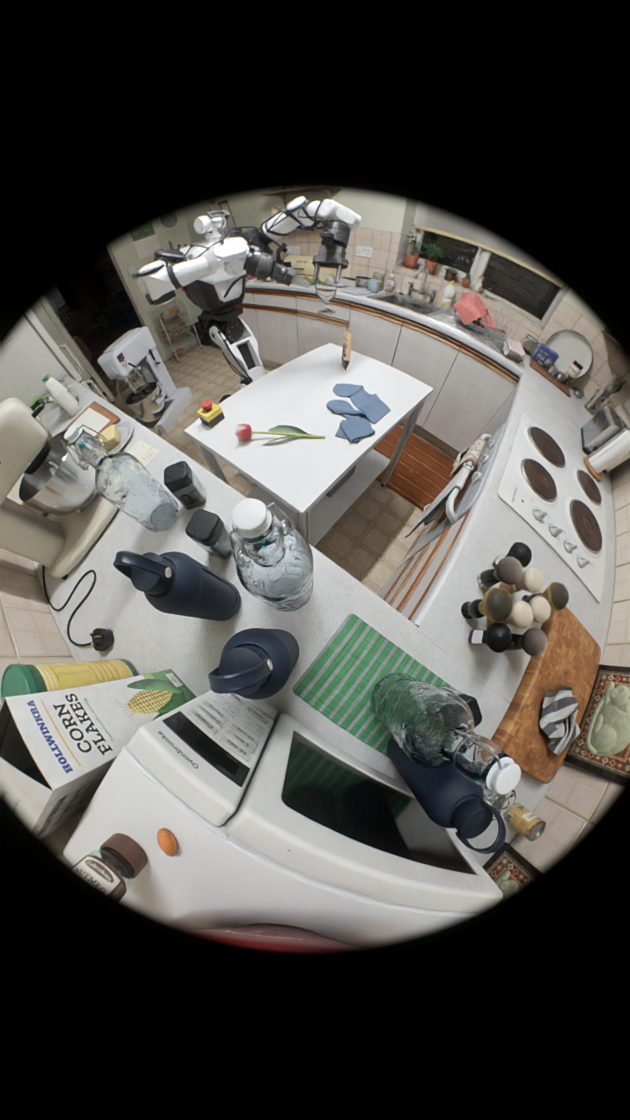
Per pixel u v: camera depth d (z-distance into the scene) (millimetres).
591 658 327
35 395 716
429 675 373
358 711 359
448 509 661
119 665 338
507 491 476
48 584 422
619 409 497
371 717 355
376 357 1259
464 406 1162
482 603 334
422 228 548
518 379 780
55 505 328
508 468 499
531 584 319
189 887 83
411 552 1076
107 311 2721
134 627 398
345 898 84
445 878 95
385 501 1499
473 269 664
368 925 69
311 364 815
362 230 682
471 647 385
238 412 722
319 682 374
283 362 1761
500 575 341
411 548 1173
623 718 203
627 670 251
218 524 352
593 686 322
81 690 176
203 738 170
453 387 1107
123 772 115
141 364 1322
